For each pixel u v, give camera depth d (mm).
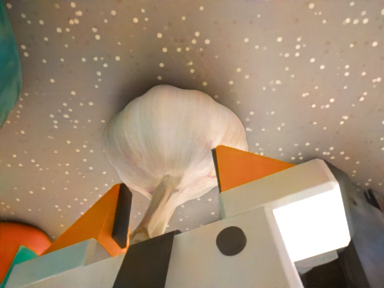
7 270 197
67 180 197
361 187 190
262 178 88
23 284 93
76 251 95
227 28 136
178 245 71
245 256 63
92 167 190
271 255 61
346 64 144
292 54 142
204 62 146
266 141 173
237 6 130
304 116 162
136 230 111
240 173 100
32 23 137
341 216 84
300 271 249
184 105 125
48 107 164
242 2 129
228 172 103
